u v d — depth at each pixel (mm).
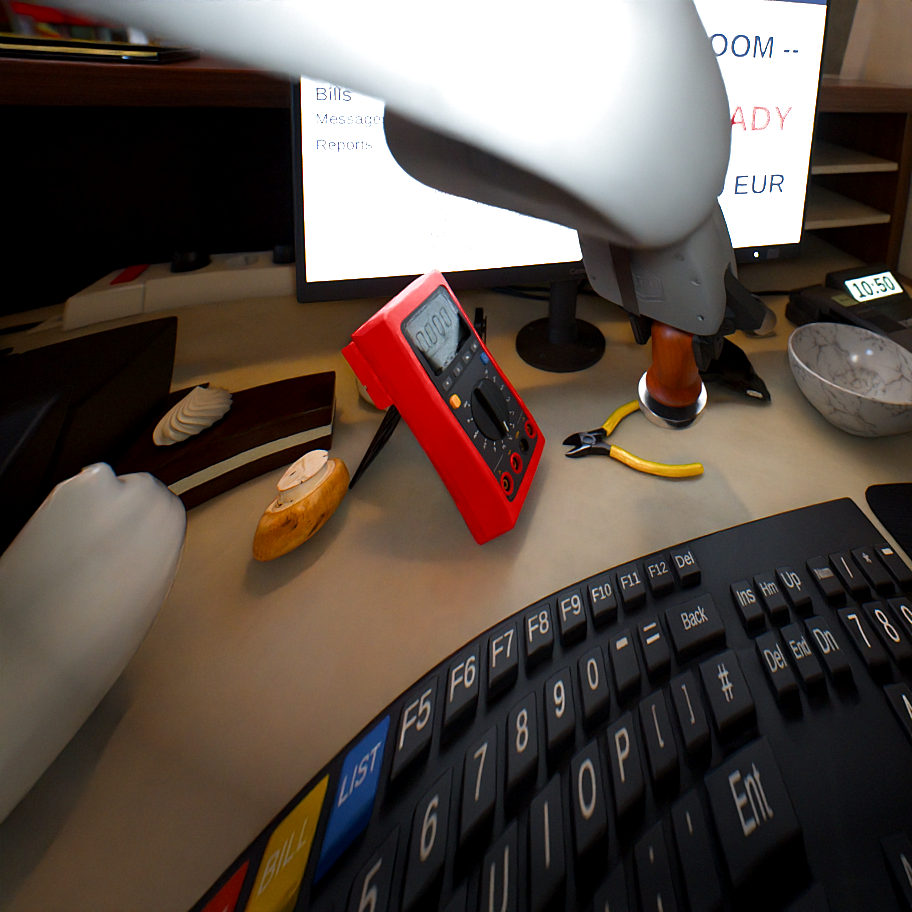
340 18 91
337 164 447
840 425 511
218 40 92
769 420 521
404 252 475
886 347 562
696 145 151
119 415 460
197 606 379
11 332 658
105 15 93
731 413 529
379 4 91
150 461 419
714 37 540
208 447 423
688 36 138
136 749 345
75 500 315
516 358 603
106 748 349
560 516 406
